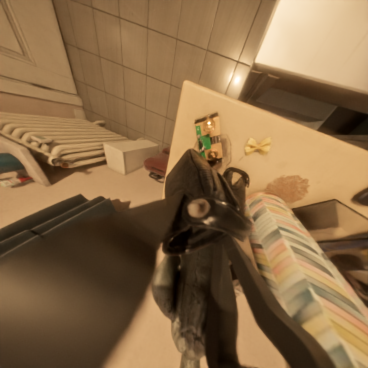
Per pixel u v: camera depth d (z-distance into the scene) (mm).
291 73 114
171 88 720
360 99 121
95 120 1021
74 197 384
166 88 727
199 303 155
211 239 85
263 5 468
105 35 671
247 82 159
